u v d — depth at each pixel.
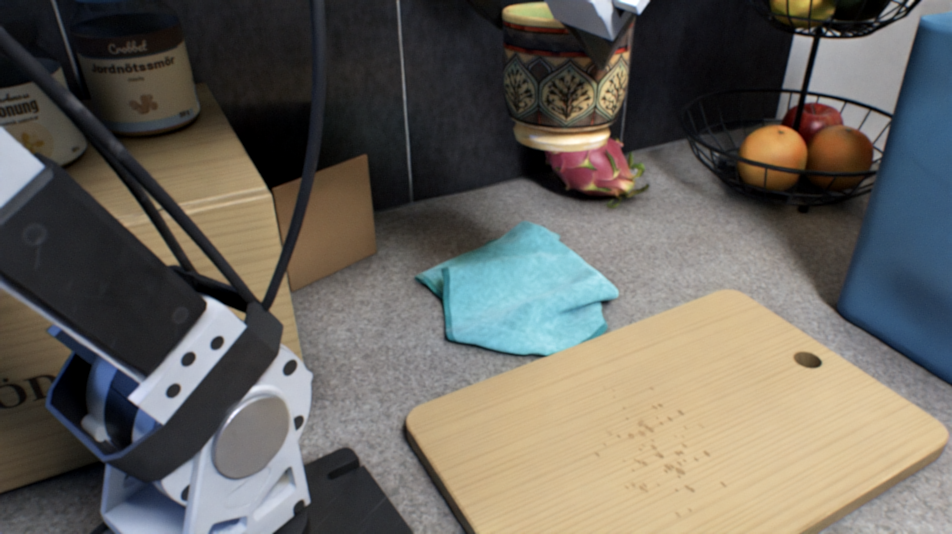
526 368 0.568
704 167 0.931
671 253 0.750
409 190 0.835
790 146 0.796
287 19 0.680
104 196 0.462
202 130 0.557
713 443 0.500
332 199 0.681
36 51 0.599
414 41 0.750
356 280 0.708
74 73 0.621
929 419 0.520
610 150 0.813
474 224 0.804
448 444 0.500
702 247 0.760
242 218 0.463
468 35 0.775
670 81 0.942
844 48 1.086
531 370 0.566
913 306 0.587
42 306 0.243
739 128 1.051
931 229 0.552
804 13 0.744
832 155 0.804
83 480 0.497
